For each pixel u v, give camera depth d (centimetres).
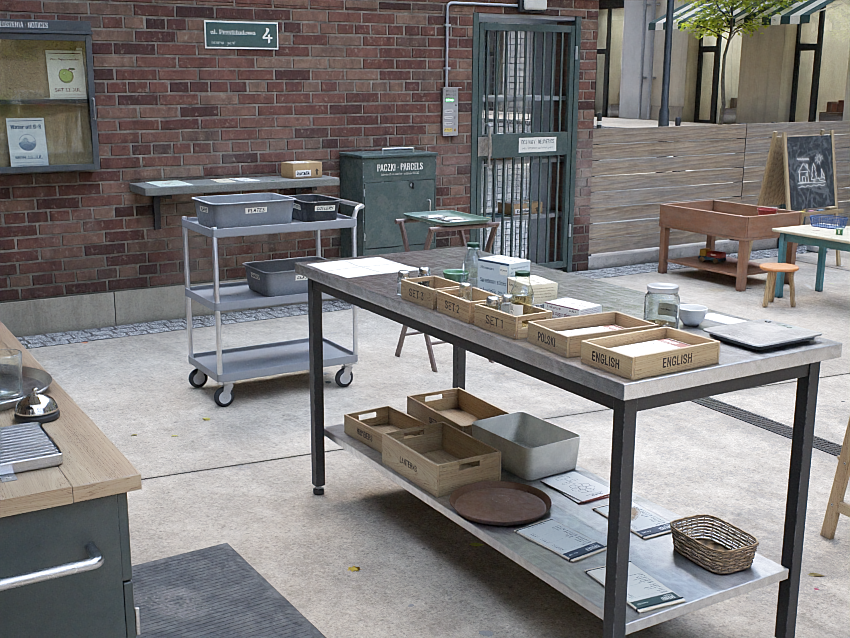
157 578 337.1
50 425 202.7
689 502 399.8
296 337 644.4
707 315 304.8
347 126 728.0
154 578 337.2
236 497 402.5
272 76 692.3
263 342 632.2
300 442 462.3
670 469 432.9
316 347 391.2
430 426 373.2
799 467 283.4
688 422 491.1
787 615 293.1
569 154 831.9
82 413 209.9
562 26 803.7
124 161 653.7
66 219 642.8
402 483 352.3
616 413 247.0
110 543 179.9
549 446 351.0
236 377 507.4
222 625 308.8
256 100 689.9
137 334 648.8
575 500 334.2
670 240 909.4
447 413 417.5
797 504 285.5
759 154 944.8
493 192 803.8
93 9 626.4
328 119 719.2
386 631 306.7
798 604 323.6
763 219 780.2
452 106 765.2
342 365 583.5
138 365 581.8
